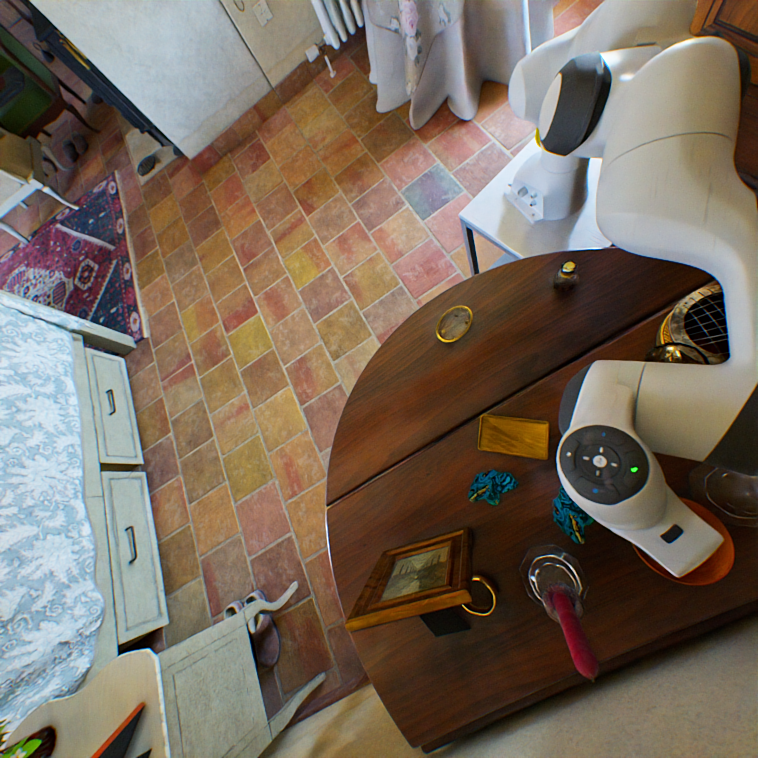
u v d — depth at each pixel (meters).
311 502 1.589
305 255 2.020
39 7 1.758
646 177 0.356
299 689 1.398
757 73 1.046
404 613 0.493
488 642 0.626
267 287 2.057
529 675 0.596
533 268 0.781
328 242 1.988
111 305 2.508
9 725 1.060
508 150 1.736
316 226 2.052
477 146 1.806
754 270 0.320
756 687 0.455
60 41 2.080
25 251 3.114
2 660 1.120
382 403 0.818
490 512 0.677
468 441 0.727
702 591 0.553
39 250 3.042
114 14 1.861
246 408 1.866
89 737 0.923
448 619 0.614
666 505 0.391
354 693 1.217
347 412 0.844
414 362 0.818
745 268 0.323
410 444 0.767
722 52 0.344
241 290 2.123
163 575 1.756
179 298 2.298
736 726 0.421
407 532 0.720
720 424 0.316
